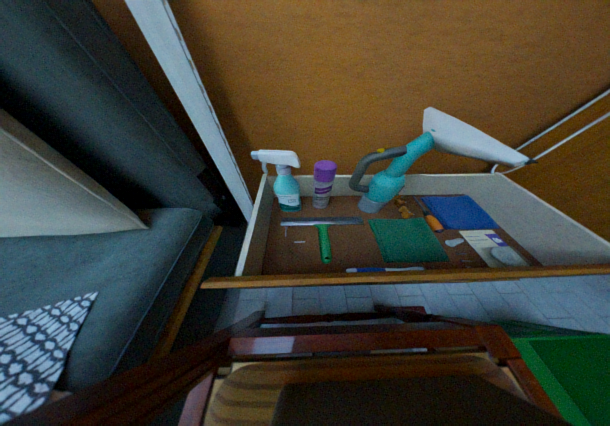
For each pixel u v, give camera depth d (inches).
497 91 14.34
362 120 16.53
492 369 7.17
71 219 9.34
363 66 12.49
